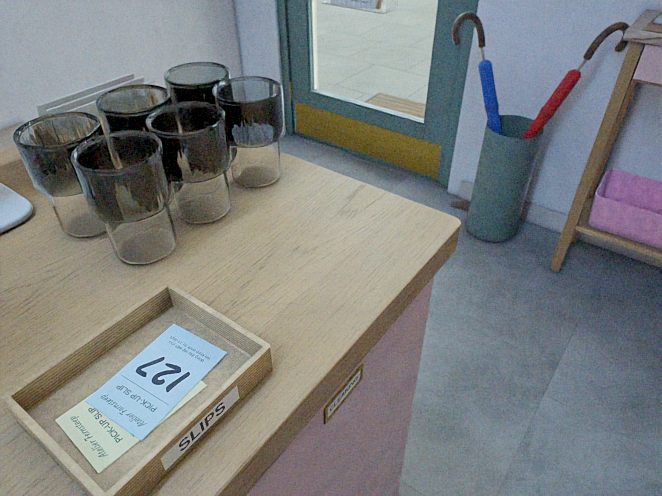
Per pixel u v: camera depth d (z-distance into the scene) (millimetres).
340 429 537
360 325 445
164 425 363
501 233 1975
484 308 1723
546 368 1525
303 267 506
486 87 1721
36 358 418
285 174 650
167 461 333
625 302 1742
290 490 482
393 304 476
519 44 1788
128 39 2117
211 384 391
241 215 578
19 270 505
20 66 1821
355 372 506
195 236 548
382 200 601
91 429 360
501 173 1814
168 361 406
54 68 1919
